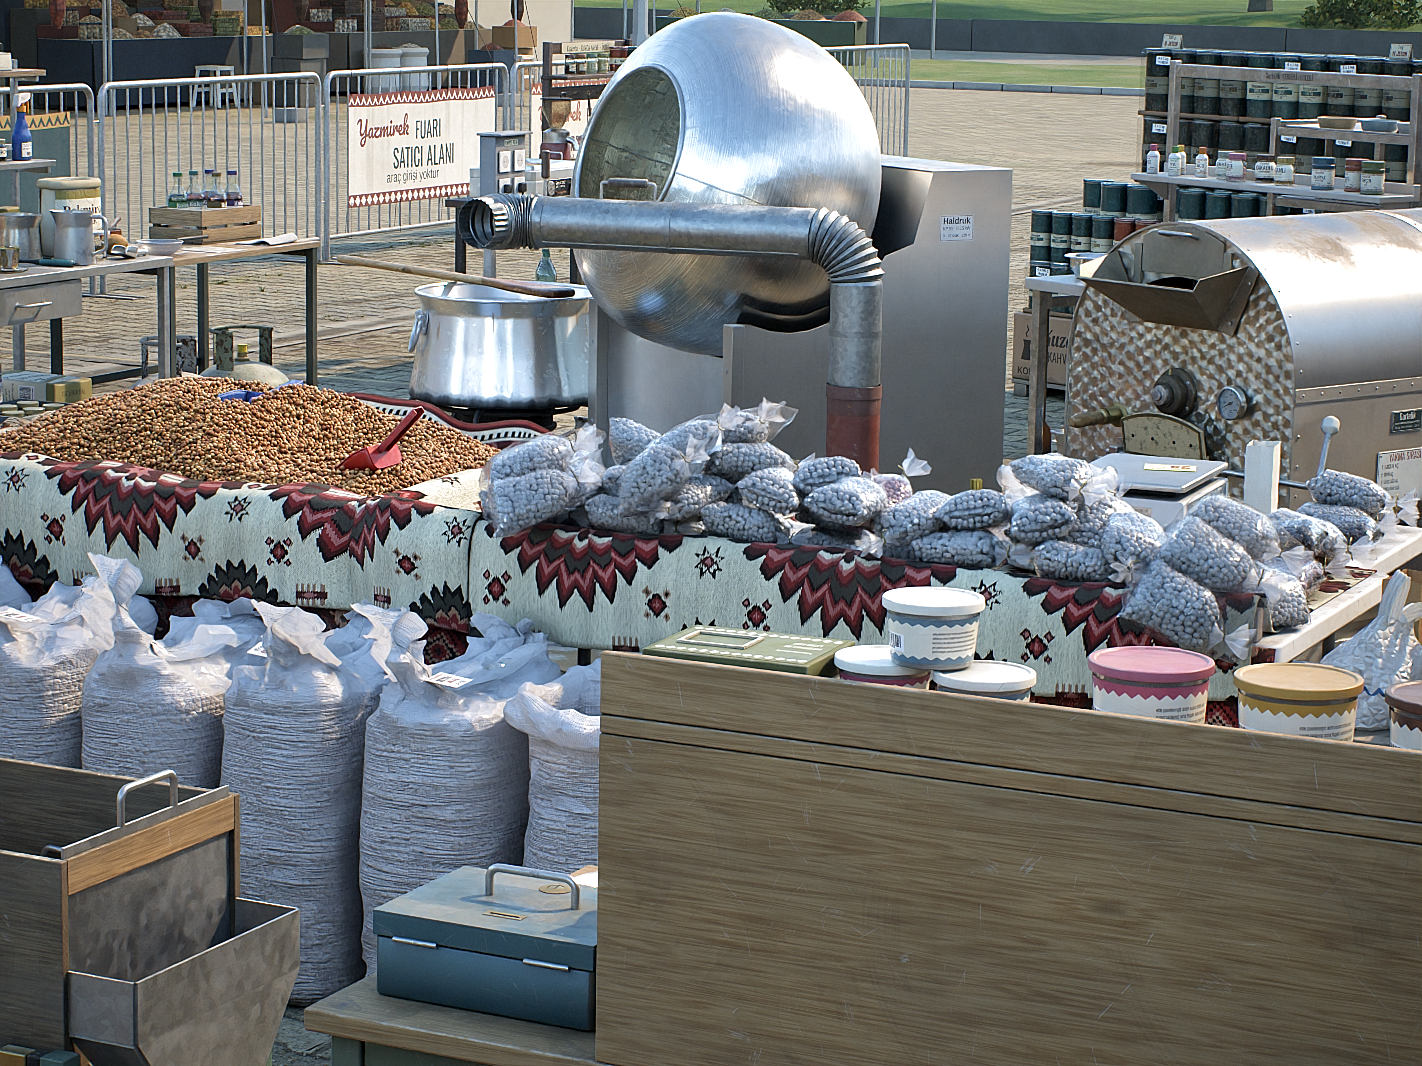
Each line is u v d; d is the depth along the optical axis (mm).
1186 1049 2857
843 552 5660
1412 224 8137
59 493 6358
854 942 2985
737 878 3029
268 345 11800
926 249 8705
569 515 5960
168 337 10929
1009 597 5507
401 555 6012
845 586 5635
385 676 5670
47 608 6133
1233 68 10106
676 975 3073
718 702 3010
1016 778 2889
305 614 5609
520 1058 3164
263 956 3744
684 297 8459
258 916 3832
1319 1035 2801
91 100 16827
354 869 5744
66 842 3942
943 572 5571
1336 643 7805
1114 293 7855
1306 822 2777
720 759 3018
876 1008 2985
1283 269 7684
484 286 9483
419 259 19333
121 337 15314
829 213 7913
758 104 8356
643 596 5809
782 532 5939
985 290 8829
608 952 3102
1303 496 7660
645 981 3089
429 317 9140
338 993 3317
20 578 6426
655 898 3071
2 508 6415
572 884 3306
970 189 8750
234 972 3693
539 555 5895
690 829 3043
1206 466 6456
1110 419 8004
